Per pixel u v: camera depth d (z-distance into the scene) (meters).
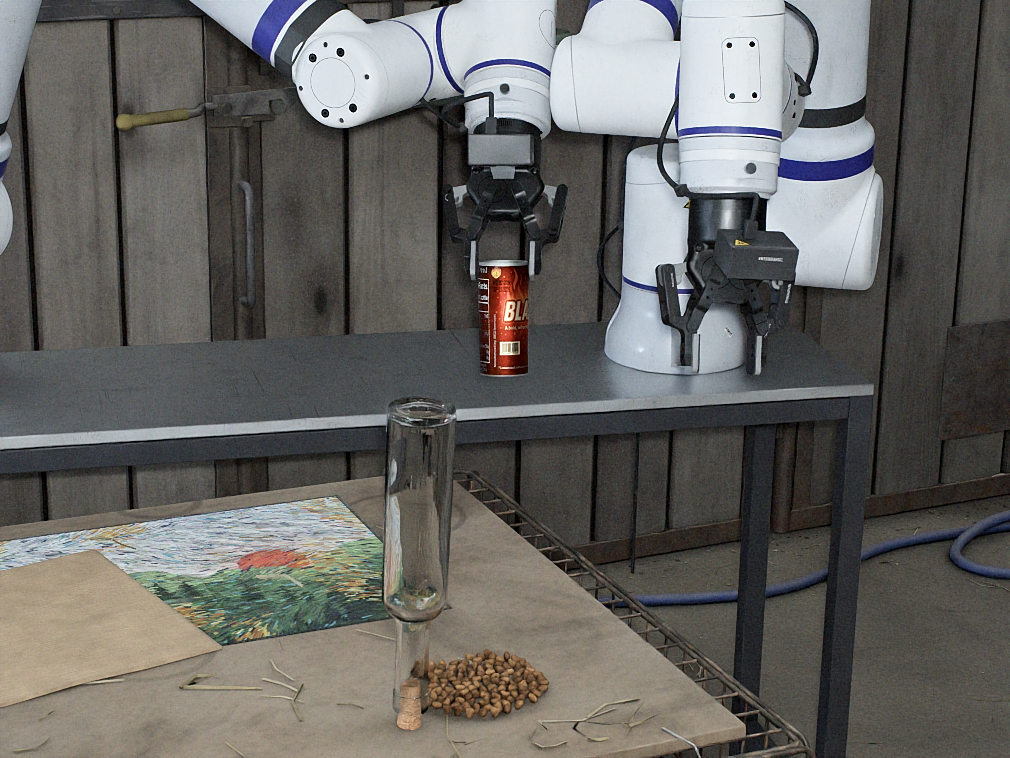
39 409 2.493
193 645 1.846
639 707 1.741
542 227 3.824
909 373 4.317
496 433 2.547
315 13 2.101
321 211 3.618
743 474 4.198
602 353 2.770
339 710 1.735
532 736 1.695
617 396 2.585
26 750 1.656
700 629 3.809
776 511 4.271
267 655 1.838
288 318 3.649
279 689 1.772
